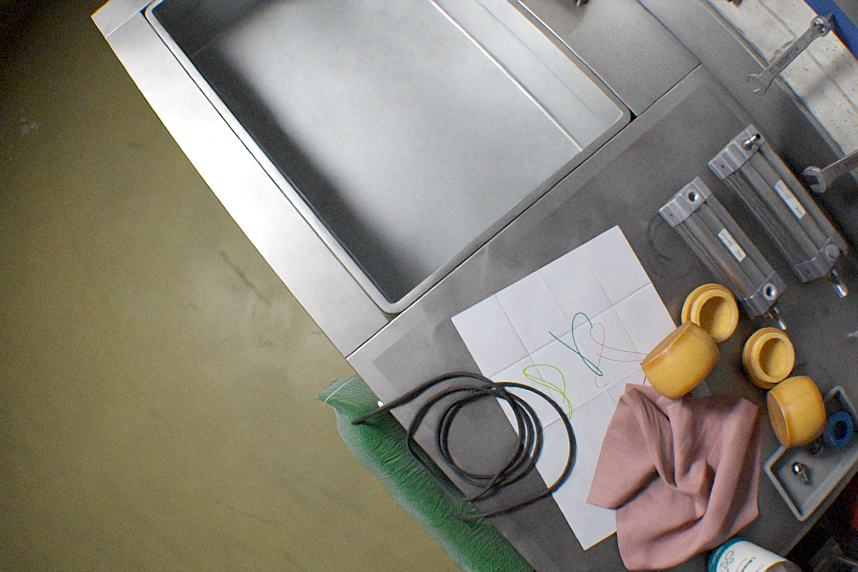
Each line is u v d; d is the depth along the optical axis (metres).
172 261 1.631
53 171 1.680
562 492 0.691
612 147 0.764
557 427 0.704
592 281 0.734
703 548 0.649
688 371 0.627
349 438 0.767
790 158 0.755
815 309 0.728
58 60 1.751
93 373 1.575
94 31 1.767
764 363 0.705
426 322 0.726
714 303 0.708
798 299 0.731
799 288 0.733
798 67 0.641
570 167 0.760
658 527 0.665
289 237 0.743
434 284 0.735
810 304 0.729
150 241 1.641
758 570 0.547
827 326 0.724
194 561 1.488
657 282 0.734
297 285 0.733
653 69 0.784
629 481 0.677
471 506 0.774
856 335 0.710
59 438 1.540
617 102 0.776
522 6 0.801
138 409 1.560
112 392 1.567
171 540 1.497
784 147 0.752
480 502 0.690
